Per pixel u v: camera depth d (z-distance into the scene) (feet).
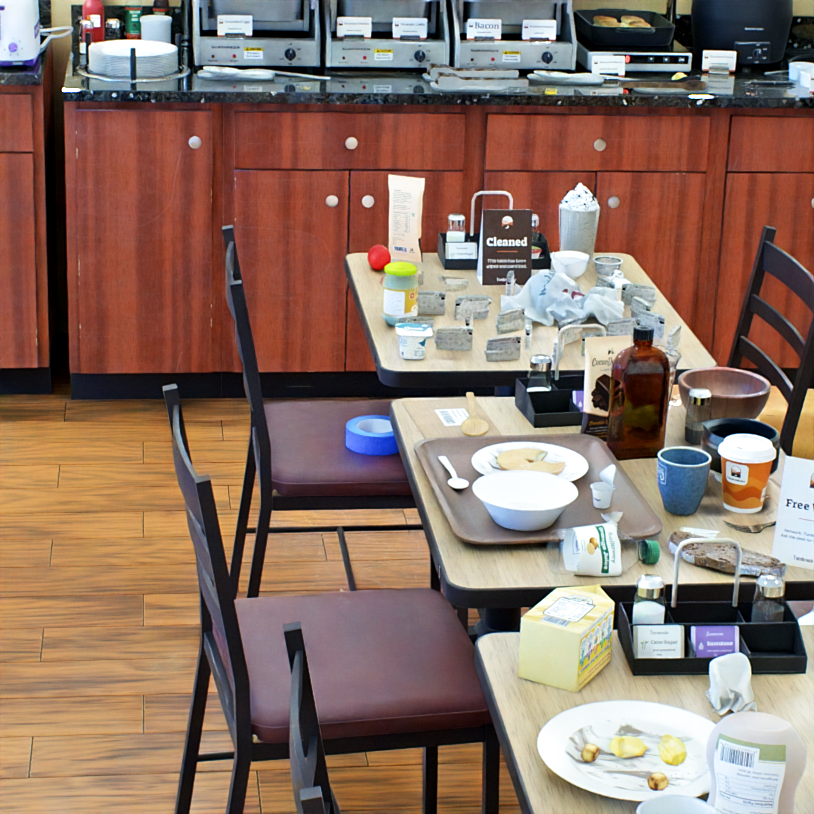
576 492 10.006
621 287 13.454
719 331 18.824
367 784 12.456
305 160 17.821
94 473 16.922
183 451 10.046
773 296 18.785
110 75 17.944
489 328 12.911
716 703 8.272
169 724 13.055
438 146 17.936
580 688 8.445
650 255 18.506
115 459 17.227
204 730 13.002
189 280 18.022
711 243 18.613
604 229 18.373
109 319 18.039
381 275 13.912
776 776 6.961
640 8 20.031
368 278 13.835
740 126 18.237
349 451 13.209
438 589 14.604
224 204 17.914
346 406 13.982
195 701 11.209
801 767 6.987
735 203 18.457
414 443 10.993
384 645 10.665
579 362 12.355
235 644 9.768
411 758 12.767
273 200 17.896
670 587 9.446
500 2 18.628
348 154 17.854
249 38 18.303
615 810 7.573
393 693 10.167
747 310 14.238
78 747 12.742
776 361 18.991
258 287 18.124
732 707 8.290
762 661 8.613
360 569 15.354
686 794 7.575
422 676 10.347
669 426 11.380
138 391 18.587
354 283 13.718
